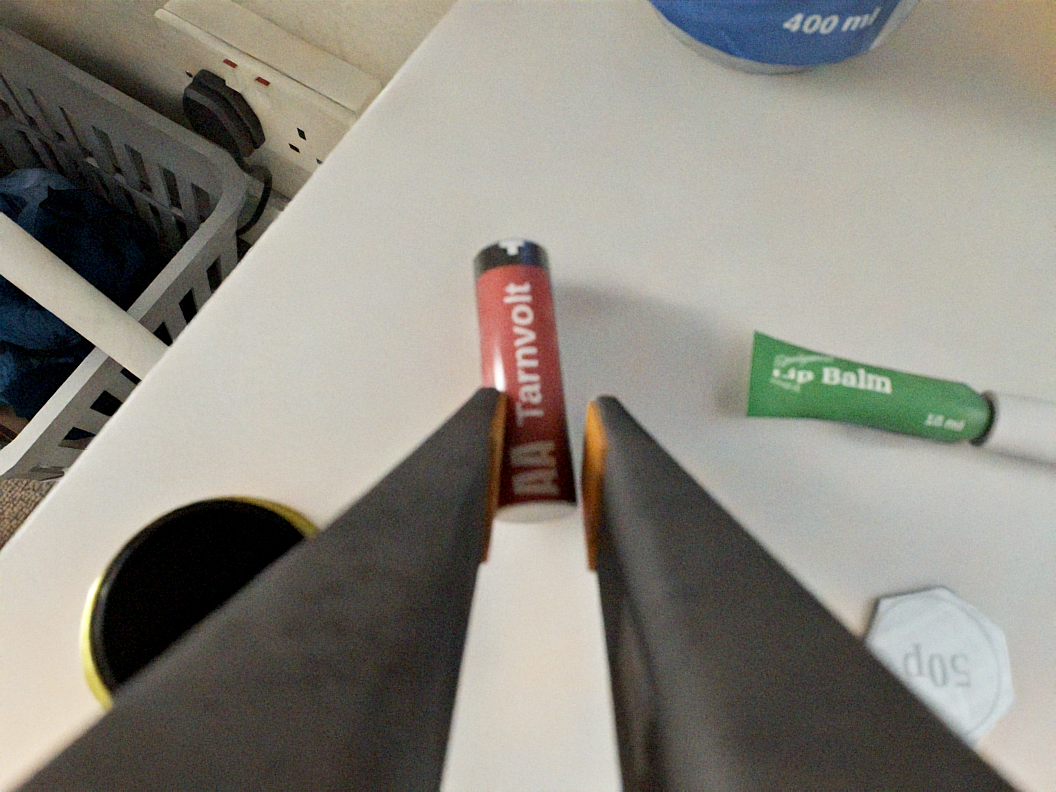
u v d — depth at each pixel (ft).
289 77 1.596
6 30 2.119
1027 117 0.583
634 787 0.213
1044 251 0.546
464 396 0.489
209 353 0.490
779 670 0.172
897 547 0.473
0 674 0.424
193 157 2.052
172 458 0.467
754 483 0.481
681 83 0.577
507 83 0.569
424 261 0.518
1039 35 0.610
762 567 0.225
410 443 0.478
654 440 0.356
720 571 0.220
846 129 0.571
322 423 0.479
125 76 2.249
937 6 0.614
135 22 1.951
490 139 0.552
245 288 0.506
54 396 1.788
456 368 0.495
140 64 2.132
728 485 0.480
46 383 2.084
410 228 0.526
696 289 0.522
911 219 0.549
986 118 0.581
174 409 0.477
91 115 2.171
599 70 0.577
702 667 0.172
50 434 1.798
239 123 1.712
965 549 0.474
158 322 2.005
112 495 0.458
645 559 0.234
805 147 0.564
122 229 2.079
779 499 0.478
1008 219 0.553
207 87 1.685
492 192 0.538
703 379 0.501
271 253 0.515
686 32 0.545
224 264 2.168
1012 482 0.490
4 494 2.402
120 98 2.063
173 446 0.470
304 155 1.780
